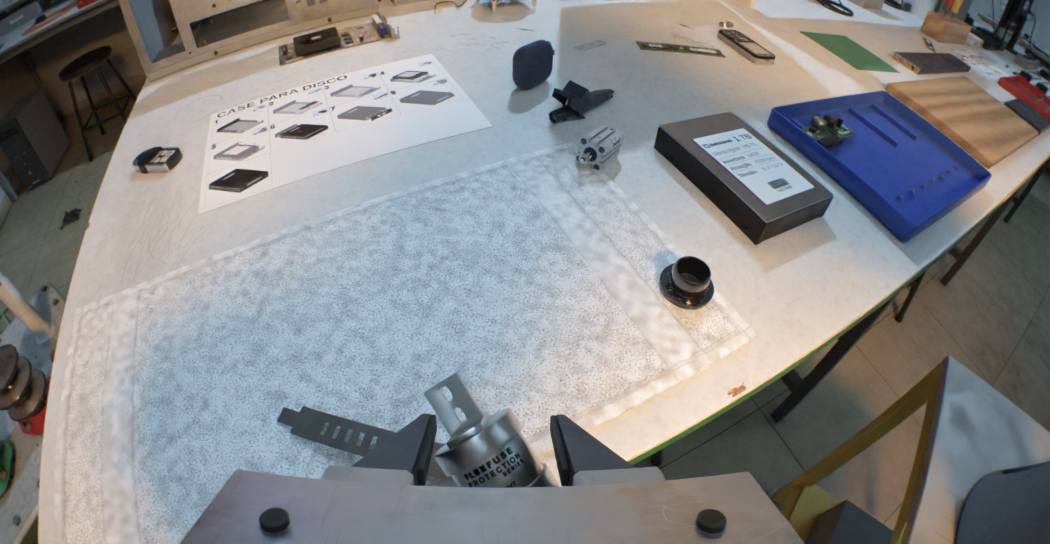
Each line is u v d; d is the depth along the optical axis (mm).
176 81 582
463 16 686
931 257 362
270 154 435
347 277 327
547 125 466
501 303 315
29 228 1551
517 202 381
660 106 503
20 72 1799
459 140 446
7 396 403
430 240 352
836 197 411
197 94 543
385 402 266
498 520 85
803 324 311
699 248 358
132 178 421
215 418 252
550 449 254
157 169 420
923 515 345
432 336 297
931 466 378
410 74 543
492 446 134
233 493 84
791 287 333
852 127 507
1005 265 1497
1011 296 1377
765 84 568
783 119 462
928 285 1406
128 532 198
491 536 81
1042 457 359
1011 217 1745
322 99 507
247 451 240
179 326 294
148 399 255
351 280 325
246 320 300
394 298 316
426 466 130
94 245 353
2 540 348
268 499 84
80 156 1925
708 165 387
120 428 239
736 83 561
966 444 388
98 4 1359
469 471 134
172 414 250
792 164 397
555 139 449
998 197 446
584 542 79
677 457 1043
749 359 292
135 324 293
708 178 389
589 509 89
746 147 410
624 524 84
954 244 386
